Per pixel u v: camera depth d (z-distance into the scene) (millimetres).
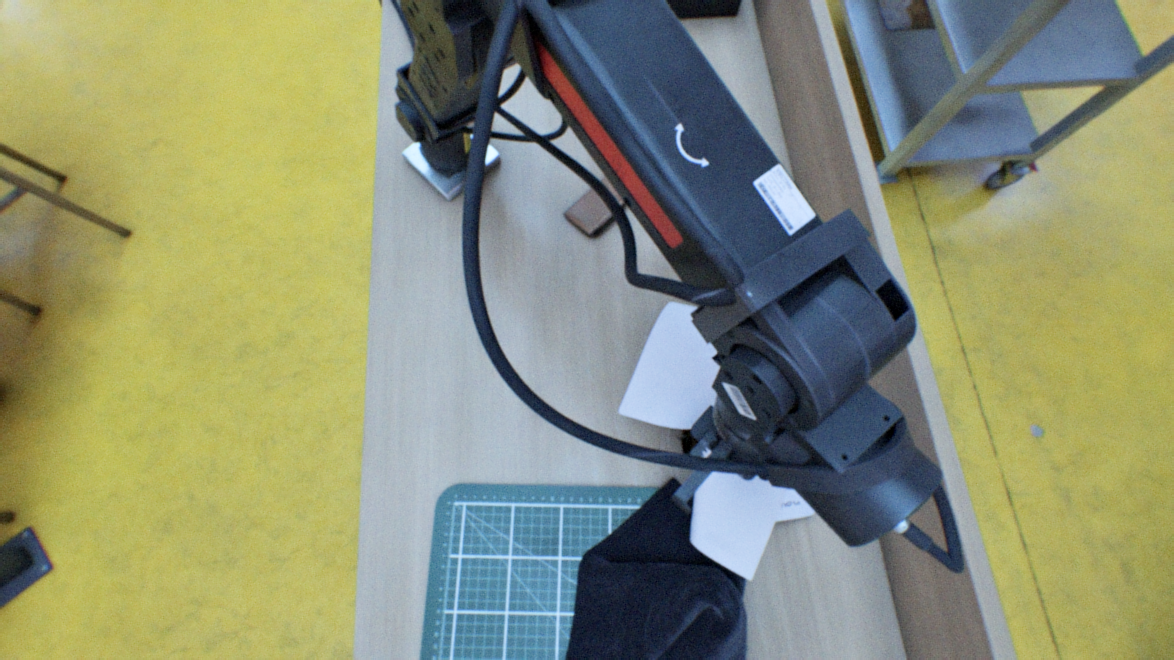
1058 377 1496
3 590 1277
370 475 520
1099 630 1300
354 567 1313
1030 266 1602
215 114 1718
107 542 1321
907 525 311
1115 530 1373
